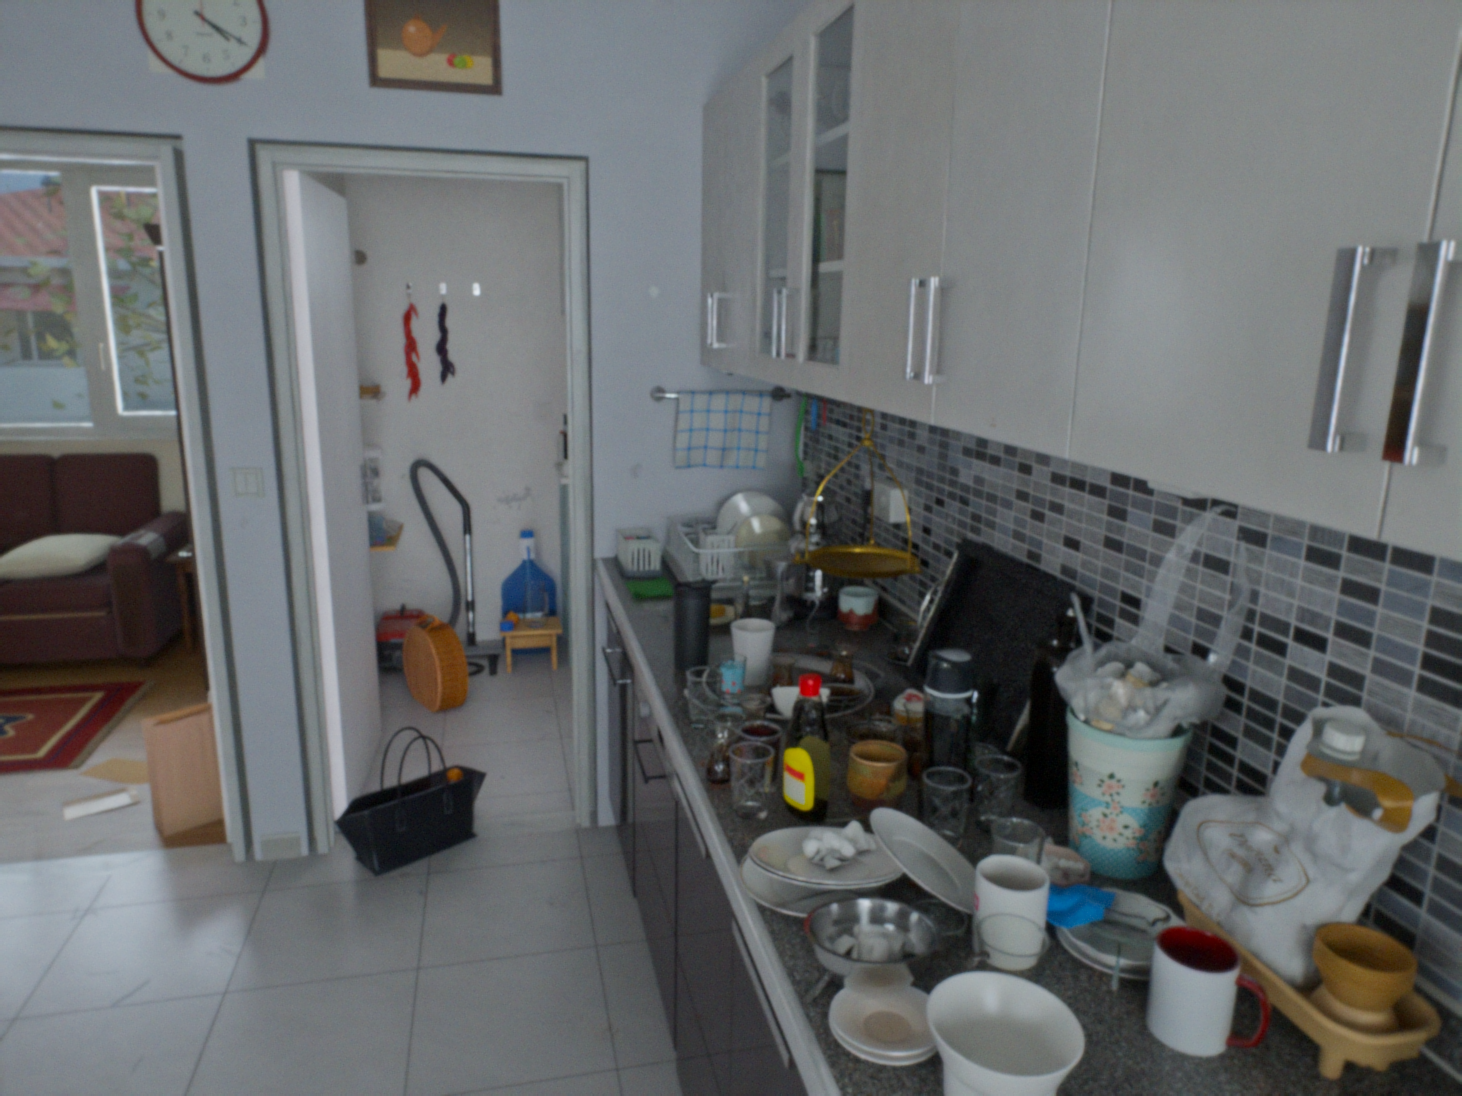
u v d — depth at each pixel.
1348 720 1.046
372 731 3.679
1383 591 1.087
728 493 3.091
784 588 2.385
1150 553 1.472
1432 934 1.044
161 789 3.107
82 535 4.645
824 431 2.785
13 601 4.332
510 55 2.675
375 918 2.735
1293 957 1.046
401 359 4.663
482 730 3.968
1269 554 1.245
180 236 2.594
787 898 1.275
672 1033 2.097
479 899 2.832
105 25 2.454
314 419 2.870
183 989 2.438
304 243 2.770
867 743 1.568
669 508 3.059
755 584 2.755
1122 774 1.294
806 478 3.084
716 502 3.089
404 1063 2.212
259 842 3.002
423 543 4.877
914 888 1.311
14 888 2.844
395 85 2.612
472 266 4.642
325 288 3.044
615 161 2.796
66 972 2.492
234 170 2.588
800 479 3.135
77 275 4.917
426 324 4.653
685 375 2.977
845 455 2.735
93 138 2.591
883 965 1.040
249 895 2.831
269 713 2.922
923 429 2.233
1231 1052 1.026
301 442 2.806
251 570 2.821
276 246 2.650
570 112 2.741
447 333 4.647
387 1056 2.232
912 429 2.292
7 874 2.913
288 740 2.953
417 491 4.566
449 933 2.676
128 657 4.712
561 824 3.254
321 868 2.974
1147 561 1.480
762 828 1.456
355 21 2.574
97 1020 2.328
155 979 2.472
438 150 2.731
